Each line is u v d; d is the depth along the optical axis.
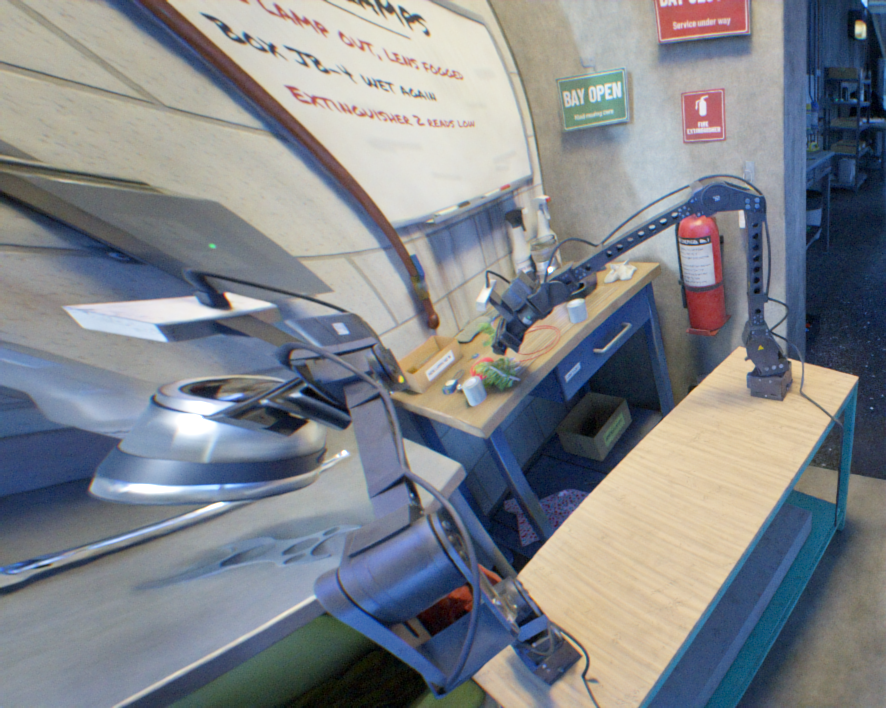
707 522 0.952
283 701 0.923
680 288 1.653
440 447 1.195
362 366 0.444
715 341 1.765
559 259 1.571
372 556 0.262
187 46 0.781
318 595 0.246
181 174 0.776
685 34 1.027
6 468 0.725
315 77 0.863
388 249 0.975
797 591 1.446
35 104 0.725
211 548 0.626
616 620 0.768
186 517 0.653
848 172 5.513
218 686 0.861
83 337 0.741
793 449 1.117
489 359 1.075
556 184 1.472
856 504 1.889
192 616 0.549
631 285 1.423
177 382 0.505
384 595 0.256
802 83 1.250
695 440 1.139
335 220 0.888
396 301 1.017
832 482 1.979
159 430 0.500
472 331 1.220
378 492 0.321
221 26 0.804
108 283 0.746
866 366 2.629
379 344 0.500
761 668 1.364
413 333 1.087
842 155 5.307
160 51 0.776
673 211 0.906
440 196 1.063
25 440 0.725
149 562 0.617
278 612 0.539
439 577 0.280
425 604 0.279
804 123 1.366
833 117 5.585
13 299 0.718
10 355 0.631
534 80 1.214
